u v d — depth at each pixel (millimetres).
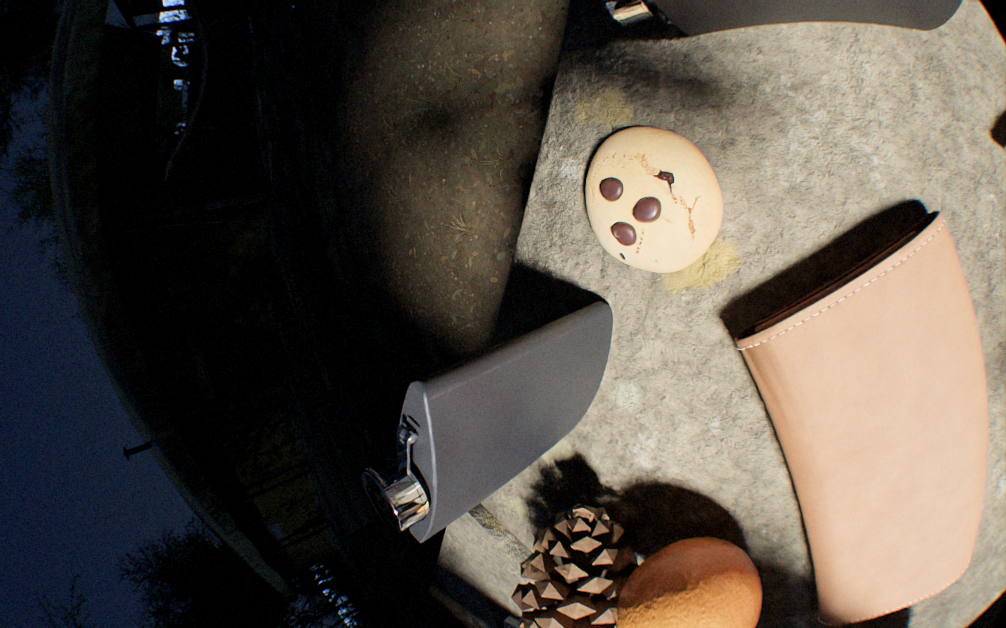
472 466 118
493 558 327
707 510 150
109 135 3868
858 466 75
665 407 159
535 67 876
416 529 134
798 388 94
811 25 61
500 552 312
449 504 120
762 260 112
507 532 316
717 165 114
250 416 4692
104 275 2076
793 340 93
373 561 1712
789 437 99
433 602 563
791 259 103
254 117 3493
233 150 5095
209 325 3643
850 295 75
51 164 2224
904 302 59
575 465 212
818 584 86
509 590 325
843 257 86
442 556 430
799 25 65
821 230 91
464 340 1448
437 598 532
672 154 116
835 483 83
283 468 5695
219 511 4319
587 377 164
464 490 123
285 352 4454
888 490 64
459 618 489
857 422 76
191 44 2079
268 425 5029
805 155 87
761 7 58
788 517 115
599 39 128
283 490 5946
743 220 114
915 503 52
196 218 2969
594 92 141
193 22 3303
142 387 2792
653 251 133
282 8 2304
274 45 2575
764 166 101
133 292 2721
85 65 1041
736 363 129
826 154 80
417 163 1379
